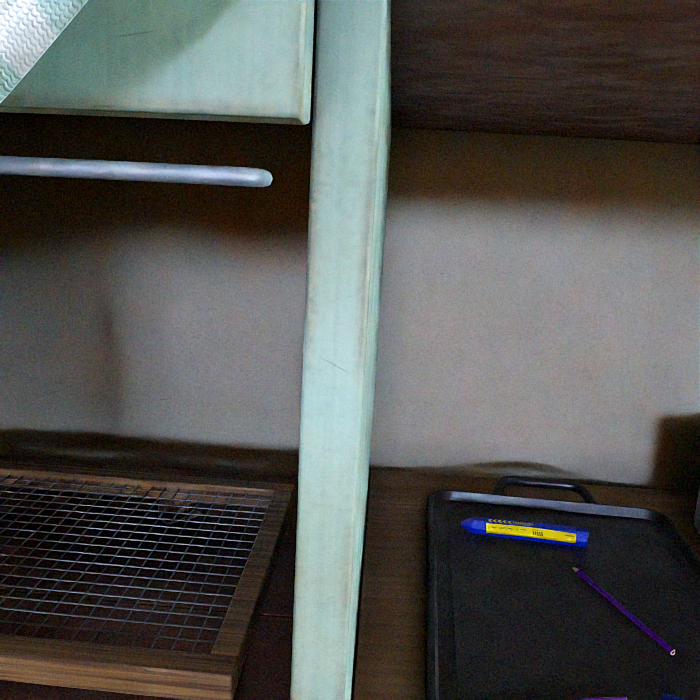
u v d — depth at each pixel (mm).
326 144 192
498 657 464
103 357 819
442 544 615
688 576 581
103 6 167
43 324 814
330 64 187
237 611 449
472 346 786
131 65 170
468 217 754
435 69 372
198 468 844
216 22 166
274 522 572
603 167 732
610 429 798
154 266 789
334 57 187
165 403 827
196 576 591
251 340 802
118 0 166
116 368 821
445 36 293
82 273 797
